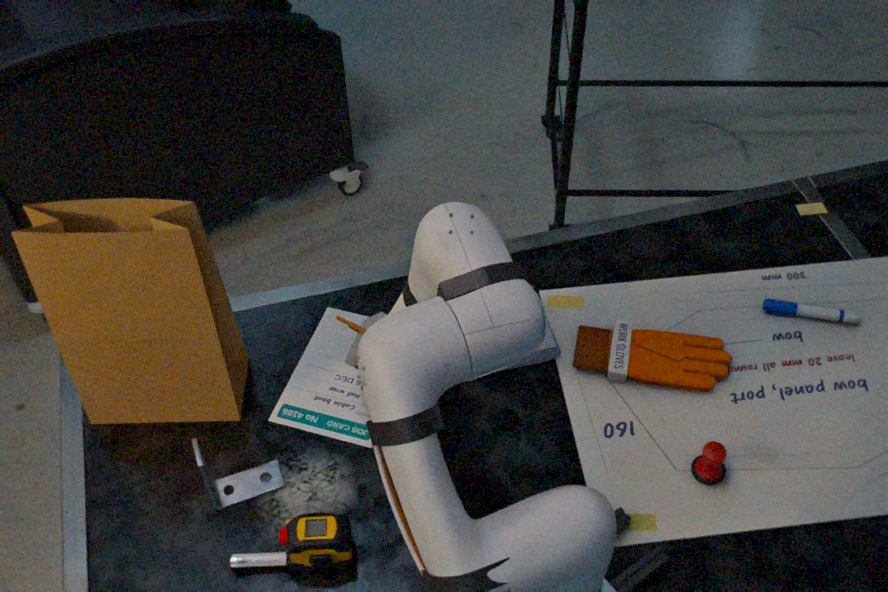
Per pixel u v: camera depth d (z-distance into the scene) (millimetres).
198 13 2141
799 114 3022
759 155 2891
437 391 816
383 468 844
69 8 2276
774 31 3333
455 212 871
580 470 1221
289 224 2709
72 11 2268
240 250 2641
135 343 1170
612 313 1392
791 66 3194
